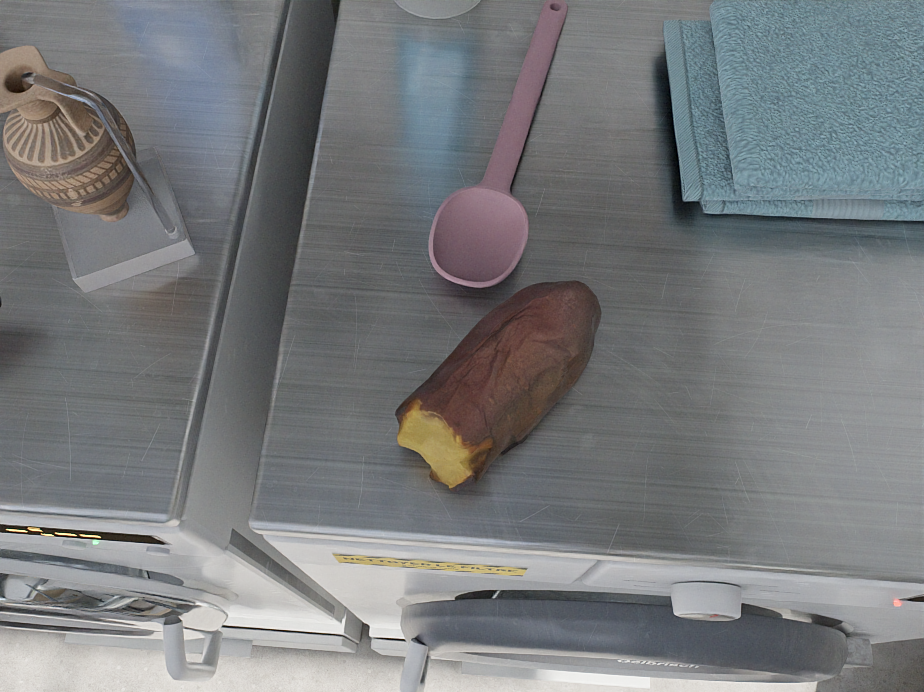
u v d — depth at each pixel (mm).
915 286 548
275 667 1473
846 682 1478
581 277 546
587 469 493
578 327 471
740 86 553
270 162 639
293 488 485
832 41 564
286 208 702
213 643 891
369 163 581
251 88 607
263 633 1271
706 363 522
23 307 531
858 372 521
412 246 554
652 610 638
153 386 510
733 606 519
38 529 518
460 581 644
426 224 561
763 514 483
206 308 533
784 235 562
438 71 616
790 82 551
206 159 581
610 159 586
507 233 551
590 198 572
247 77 611
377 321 531
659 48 629
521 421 470
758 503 486
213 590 949
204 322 529
